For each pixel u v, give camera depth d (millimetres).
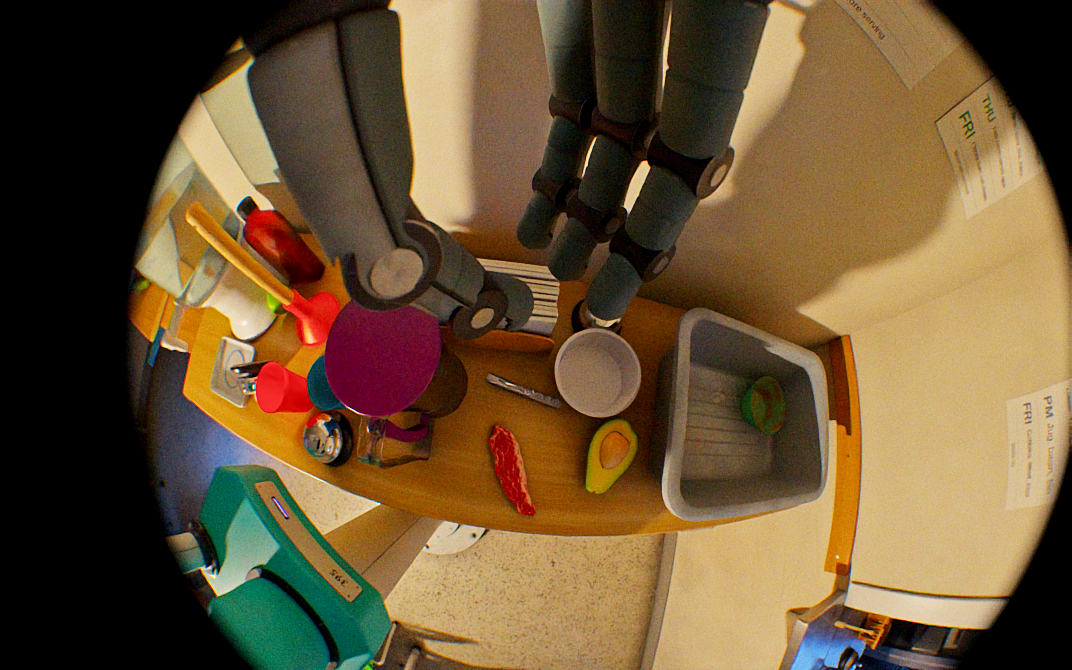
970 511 137
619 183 64
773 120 173
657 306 523
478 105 190
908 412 353
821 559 432
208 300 117
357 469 280
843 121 141
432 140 222
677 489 298
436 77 150
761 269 398
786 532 573
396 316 198
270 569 88
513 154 254
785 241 326
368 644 110
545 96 187
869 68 78
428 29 99
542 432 393
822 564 422
